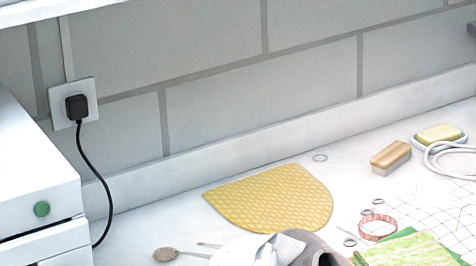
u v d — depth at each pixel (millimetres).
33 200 1346
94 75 1771
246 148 1982
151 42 1813
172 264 1719
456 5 2201
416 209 1864
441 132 2079
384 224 1820
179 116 1897
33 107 1727
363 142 2103
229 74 1929
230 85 1939
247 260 1556
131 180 1859
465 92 2273
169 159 1892
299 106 2050
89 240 1394
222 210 1862
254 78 1965
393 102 2160
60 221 1447
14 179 1368
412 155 2050
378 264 1669
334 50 2053
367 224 1820
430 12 2166
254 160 2003
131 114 1839
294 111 2047
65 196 1371
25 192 1338
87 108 1743
